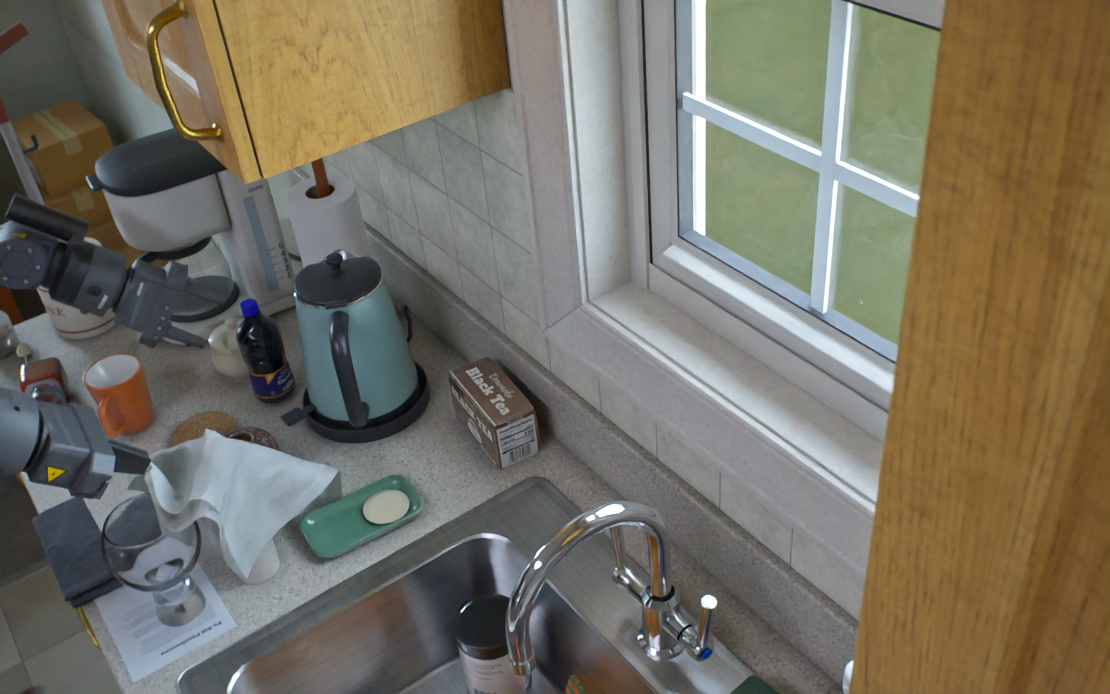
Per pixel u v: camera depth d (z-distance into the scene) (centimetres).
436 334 168.6
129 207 155.9
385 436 149.9
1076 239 31.8
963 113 33.3
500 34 117.2
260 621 126.4
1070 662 40.3
